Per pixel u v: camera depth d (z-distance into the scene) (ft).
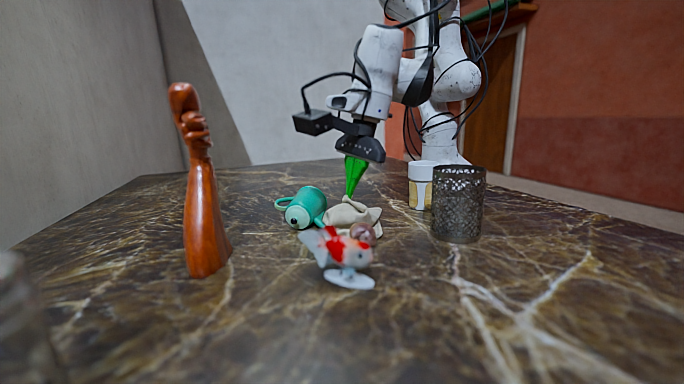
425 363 0.982
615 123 10.516
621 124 10.352
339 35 9.286
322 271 1.585
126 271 1.671
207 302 1.357
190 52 8.104
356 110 1.857
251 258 1.764
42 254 1.937
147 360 1.041
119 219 2.576
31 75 2.787
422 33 2.118
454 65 2.714
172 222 2.445
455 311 1.229
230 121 8.841
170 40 7.894
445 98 2.909
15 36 2.645
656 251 1.651
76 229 2.374
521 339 1.067
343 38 9.347
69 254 1.920
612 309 1.202
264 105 9.048
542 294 1.316
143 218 2.577
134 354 1.071
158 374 0.982
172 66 8.044
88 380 0.970
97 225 2.447
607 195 11.023
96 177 3.727
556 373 0.926
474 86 2.701
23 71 2.689
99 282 1.566
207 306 1.328
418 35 2.151
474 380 0.913
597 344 1.031
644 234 1.869
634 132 10.033
